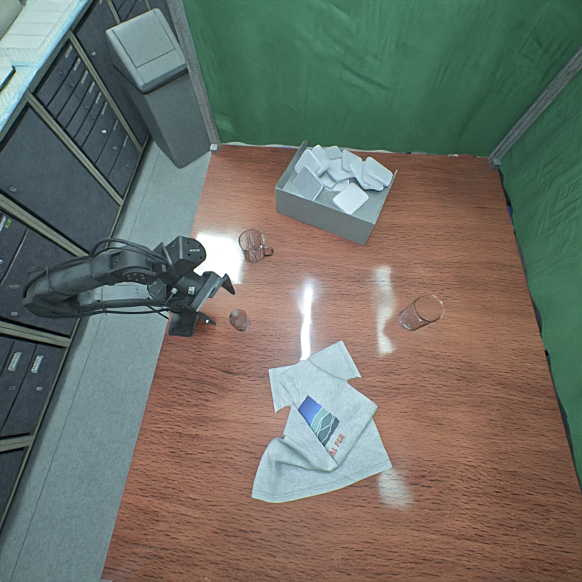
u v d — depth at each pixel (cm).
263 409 74.4
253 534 64.3
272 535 64.2
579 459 66.9
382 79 84.5
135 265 53.2
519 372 76.2
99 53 165.7
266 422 73.2
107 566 62.9
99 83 168.6
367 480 67.7
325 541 63.5
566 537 62.6
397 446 70.3
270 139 109.4
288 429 72.2
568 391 70.9
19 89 122.1
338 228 90.7
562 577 60.0
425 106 90.6
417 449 69.9
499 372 76.3
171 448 71.5
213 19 75.5
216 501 66.9
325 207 84.4
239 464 69.7
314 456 68.8
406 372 77.0
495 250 90.7
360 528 64.2
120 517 66.3
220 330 83.0
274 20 74.0
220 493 67.5
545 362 77.0
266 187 103.3
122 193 197.0
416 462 68.8
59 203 146.0
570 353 71.9
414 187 101.4
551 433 70.4
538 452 68.9
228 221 97.9
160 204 207.7
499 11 68.0
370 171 89.0
